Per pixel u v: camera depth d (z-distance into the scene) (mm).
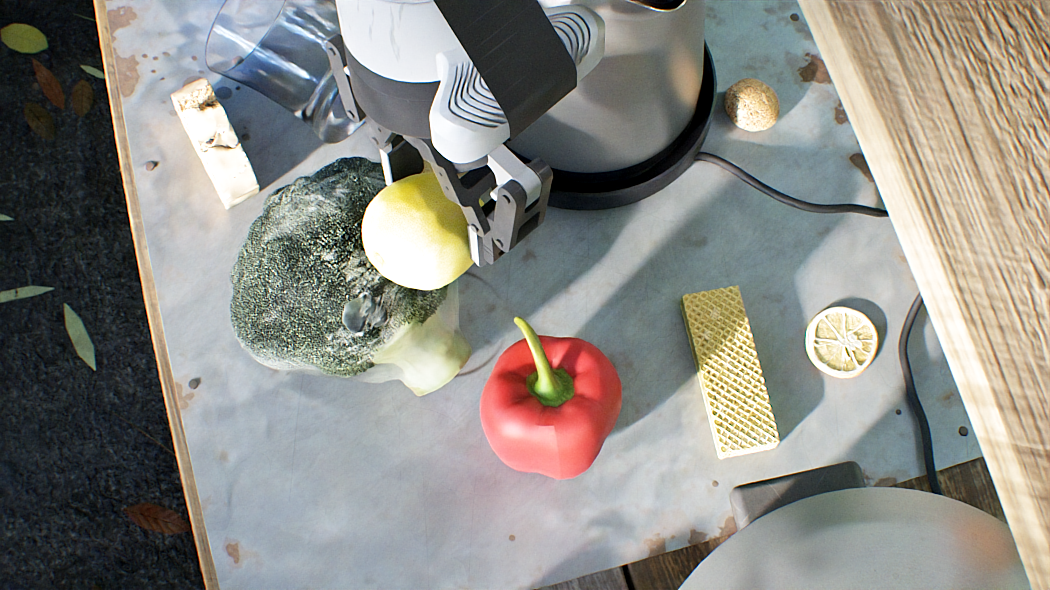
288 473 926
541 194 716
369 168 887
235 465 927
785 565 729
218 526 911
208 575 900
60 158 1911
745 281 986
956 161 422
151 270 980
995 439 395
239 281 897
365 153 1016
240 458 929
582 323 971
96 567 1699
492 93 616
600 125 932
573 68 635
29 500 1728
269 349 876
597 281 983
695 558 913
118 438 1763
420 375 921
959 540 736
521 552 911
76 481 1740
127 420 1773
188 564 1705
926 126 427
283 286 855
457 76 629
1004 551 737
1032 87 434
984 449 404
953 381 962
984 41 440
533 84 625
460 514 919
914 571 723
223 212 996
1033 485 384
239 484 922
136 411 1777
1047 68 437
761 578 726
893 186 426
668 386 956
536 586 902
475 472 930
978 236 413
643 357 963
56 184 1896
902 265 994
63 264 1851
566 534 916
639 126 942
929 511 748
